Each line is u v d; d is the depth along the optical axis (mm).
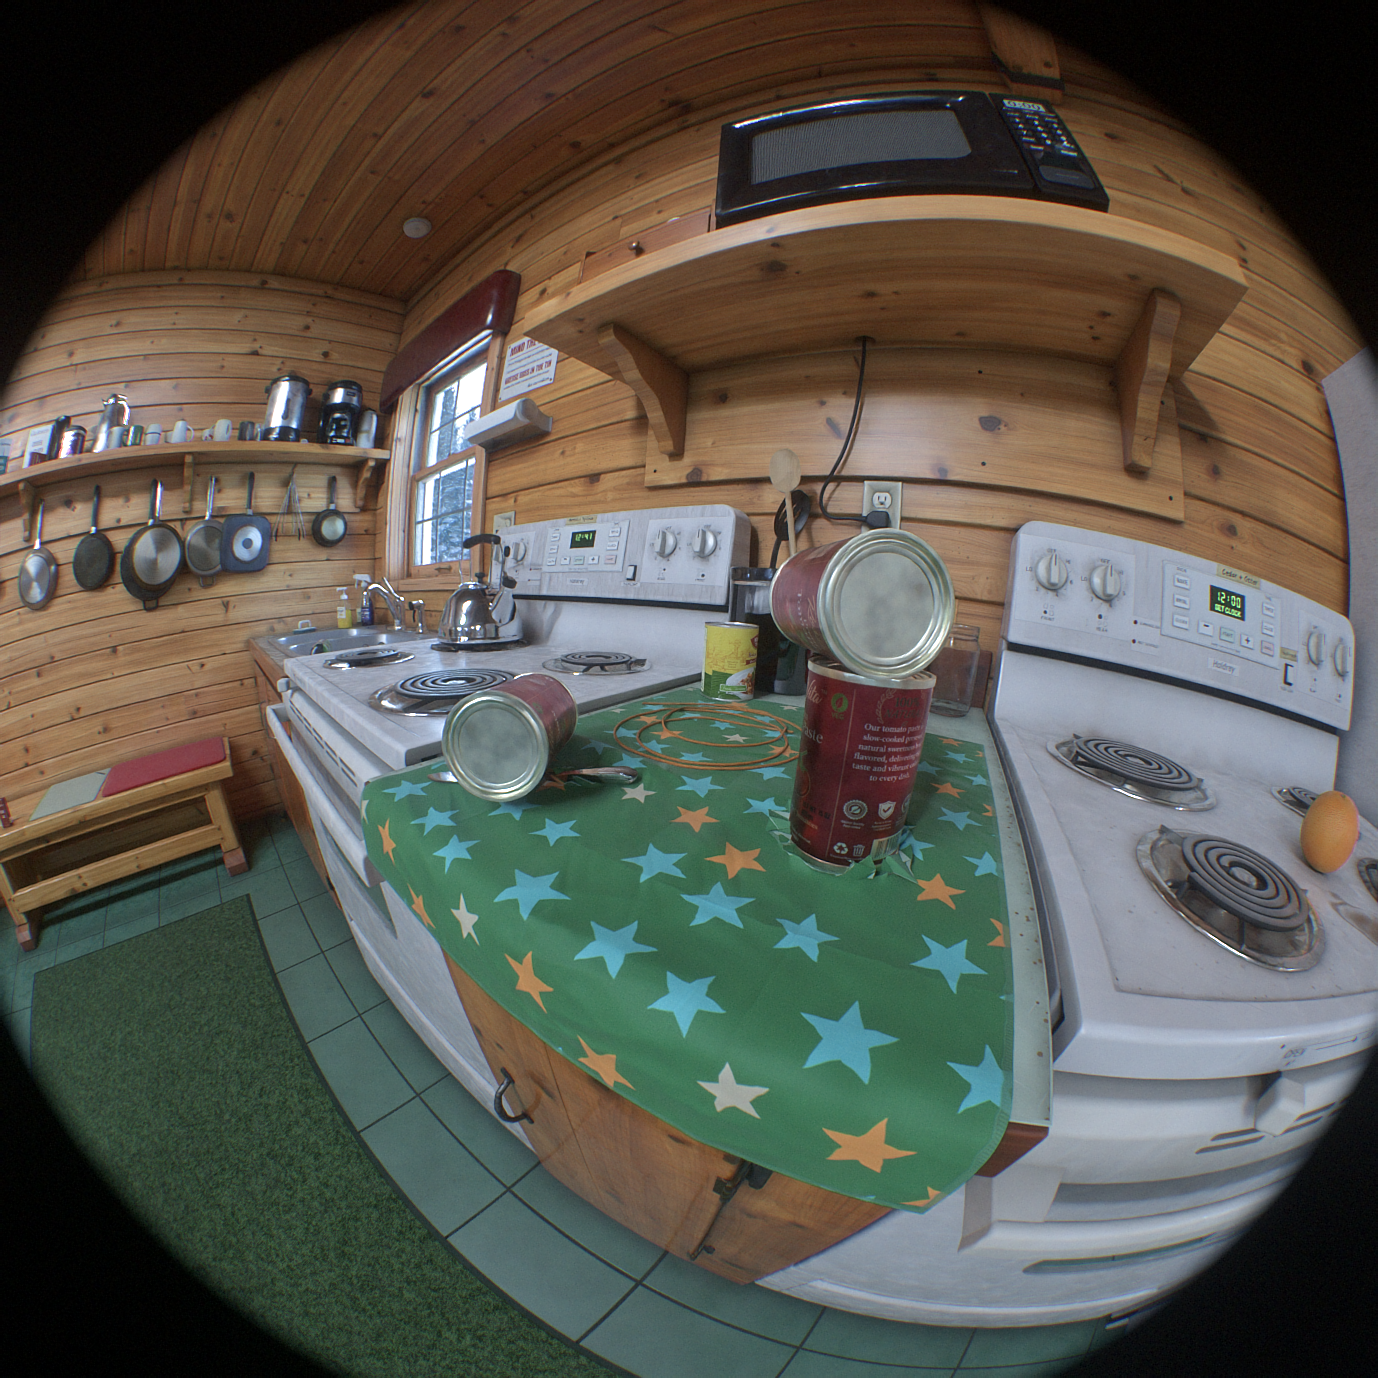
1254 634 308
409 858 233
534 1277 299
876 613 197
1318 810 114
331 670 638
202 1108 282
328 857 740
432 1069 713
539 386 1066
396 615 1461
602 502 1025
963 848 253
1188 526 407
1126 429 403
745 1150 123
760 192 336
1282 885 106
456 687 513
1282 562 287
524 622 1084
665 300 535
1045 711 529
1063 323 357
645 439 926
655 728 469
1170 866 208
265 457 1160
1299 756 261
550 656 848
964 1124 86
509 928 184
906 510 684
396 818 250
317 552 1593
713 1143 130
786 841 257
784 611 264
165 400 651
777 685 661
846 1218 162
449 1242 320
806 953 172
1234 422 279
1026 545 512
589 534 924
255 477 1197
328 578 1677
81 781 583
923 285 401
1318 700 223
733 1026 135
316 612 1660
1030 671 545
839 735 218
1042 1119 76
